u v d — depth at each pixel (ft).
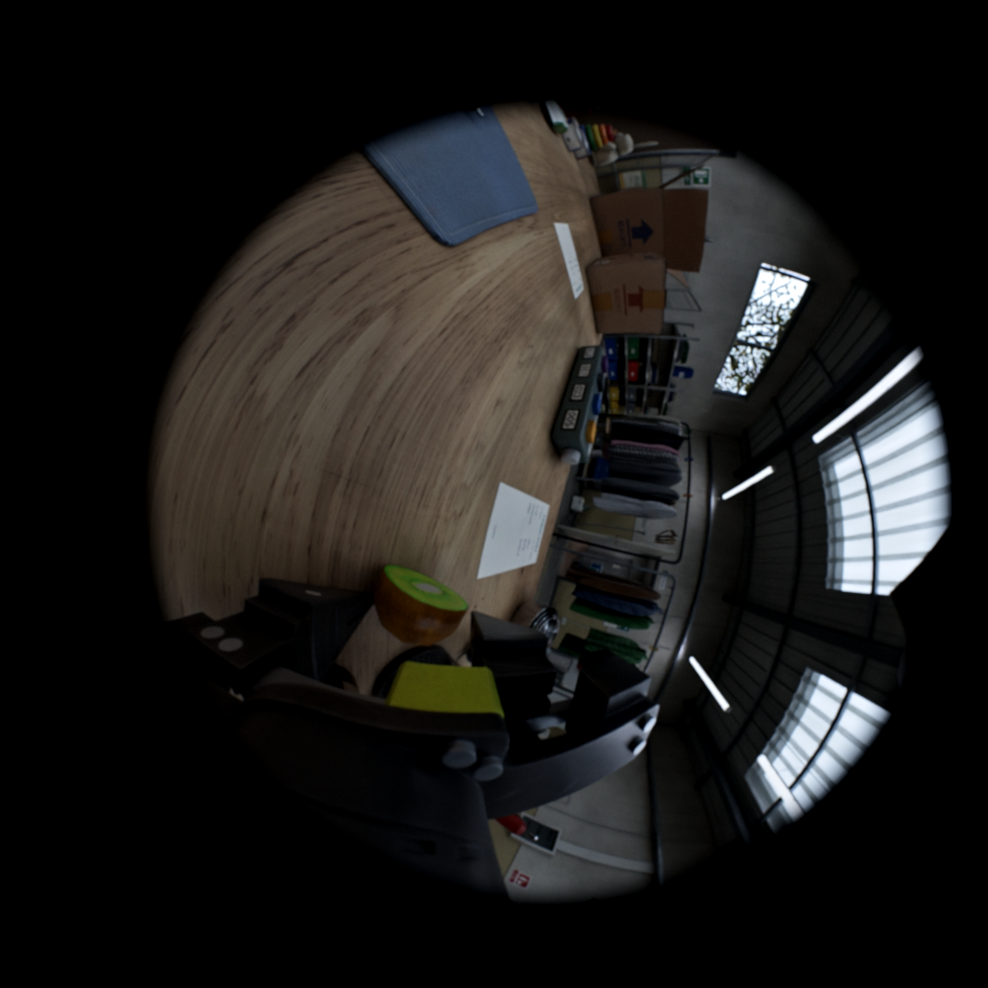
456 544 0.463
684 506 10.896
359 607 0.186
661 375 8.796
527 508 0.800
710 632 7.930
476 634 0.202
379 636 0.257
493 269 0.291
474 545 0.532
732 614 7.549
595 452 12.415
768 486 6.838
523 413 0.632
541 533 1.004
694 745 4.008
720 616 7.987
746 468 8.586
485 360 0.406
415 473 0.323
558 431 0.838
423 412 0.305
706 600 8.709
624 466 4.862
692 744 4.177
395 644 0.291
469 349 0.350
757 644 4.634
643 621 3.744
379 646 0.253
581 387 0.865
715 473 10.488
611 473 5.599
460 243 0.181
